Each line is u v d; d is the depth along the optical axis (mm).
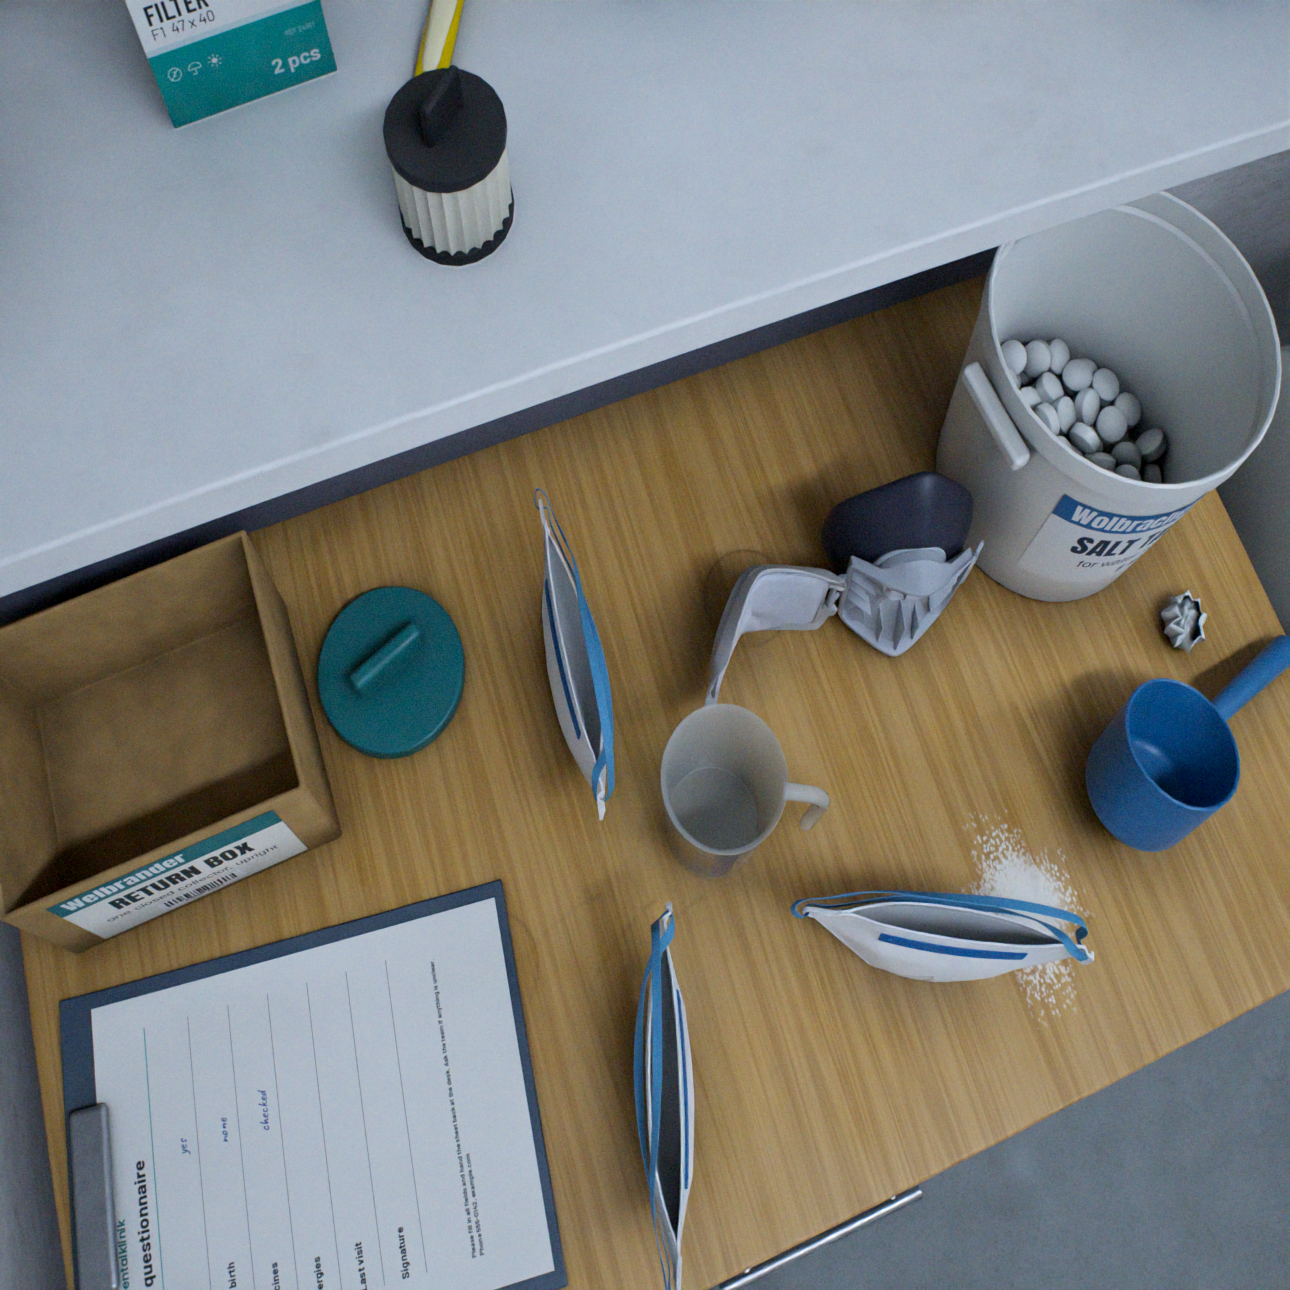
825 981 779
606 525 882
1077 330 891
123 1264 702
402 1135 734
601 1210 728
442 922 778
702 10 482
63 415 408
